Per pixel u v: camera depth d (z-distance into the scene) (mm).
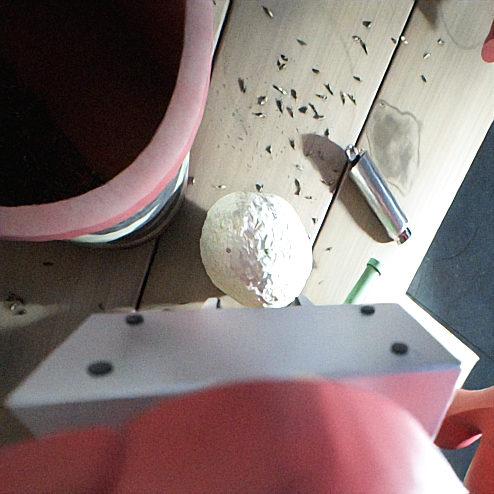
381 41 315
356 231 381
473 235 1394
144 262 319
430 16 321
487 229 1407
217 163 308
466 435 469
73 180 268
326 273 388
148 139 279
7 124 244
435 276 1408
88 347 89
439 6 320
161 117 277
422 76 339
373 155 354
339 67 312
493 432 380
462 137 381
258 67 290
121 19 240
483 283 1518
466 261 1435
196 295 347
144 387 74
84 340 92
